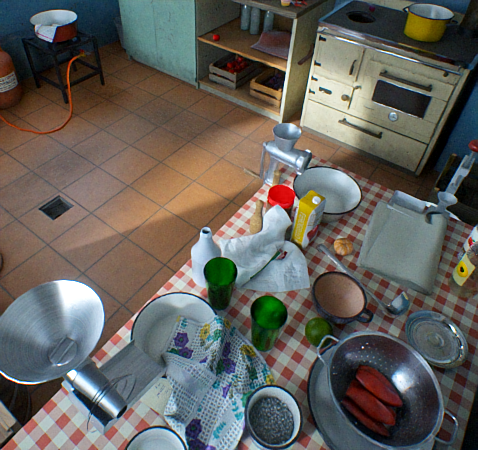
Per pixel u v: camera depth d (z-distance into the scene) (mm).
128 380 867
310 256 1256
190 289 1158
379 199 1451
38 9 3359
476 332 1085
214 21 3267
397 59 2339
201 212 2427
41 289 819
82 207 2429
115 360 900
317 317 1042
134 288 2031
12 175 2620
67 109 3204
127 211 2416
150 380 876
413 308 1133
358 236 1321
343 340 927
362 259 1232
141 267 2125
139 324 1015
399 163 2679
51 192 2516
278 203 1216
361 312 1036
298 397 952
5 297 1974
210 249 1071
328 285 1148
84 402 809
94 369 805
